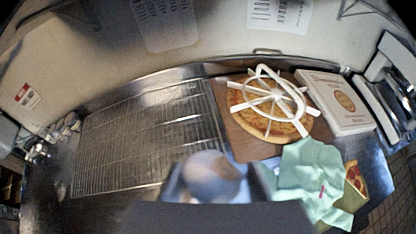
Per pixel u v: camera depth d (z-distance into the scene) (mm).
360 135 387
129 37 348
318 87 446
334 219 300
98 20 239
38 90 341
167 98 547
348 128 361
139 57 440
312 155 378
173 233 55
